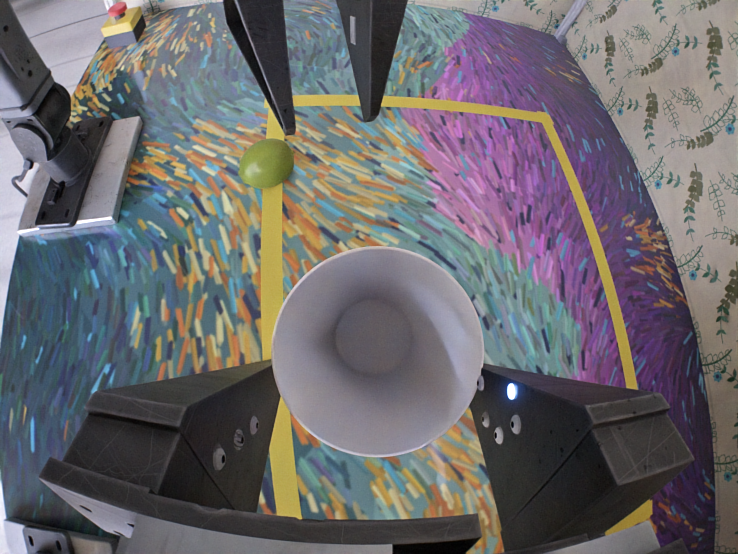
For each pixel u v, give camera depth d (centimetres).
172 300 35.9
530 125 55.5
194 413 6.3
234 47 51.2
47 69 22.7
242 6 10.5
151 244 37.5
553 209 49.5
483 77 58.1
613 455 5.5
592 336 43.3
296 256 40.2
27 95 21.0
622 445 5.6
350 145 46.9
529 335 41.7
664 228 54.0
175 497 5.1
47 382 29.3
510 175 50.2
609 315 45.0
